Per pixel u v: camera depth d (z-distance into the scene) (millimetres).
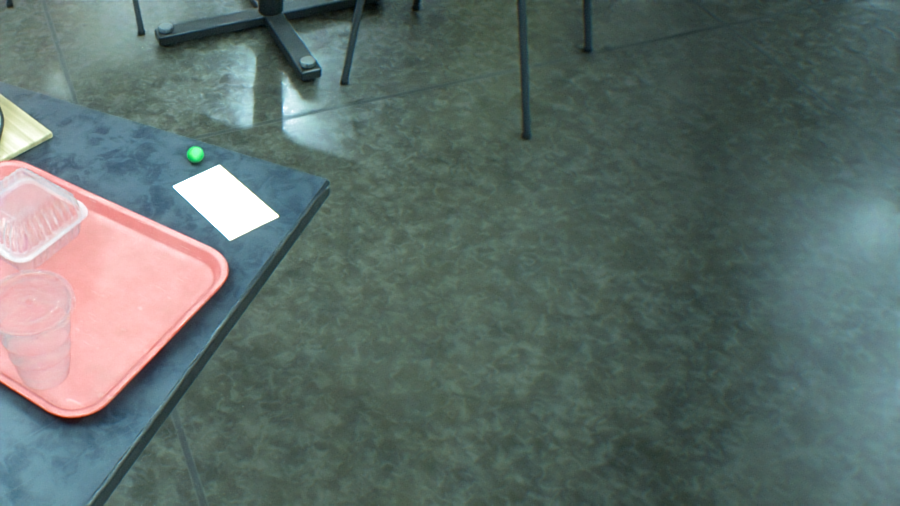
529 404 1945
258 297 2243
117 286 1288
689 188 2338
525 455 1862
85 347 1216
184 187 1424
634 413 1900
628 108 2584
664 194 2333
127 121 1561
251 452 1939
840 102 2502
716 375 1941
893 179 2277
